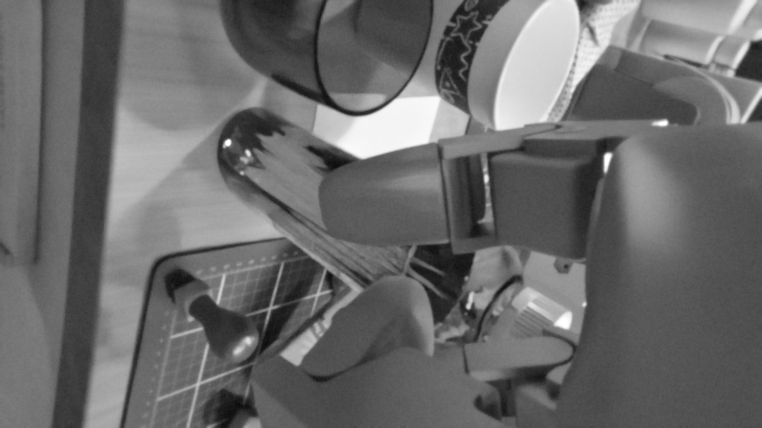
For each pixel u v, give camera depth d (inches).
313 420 3.04
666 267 2.09
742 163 2.55
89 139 10.99
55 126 11.93
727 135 2.97
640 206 2.49
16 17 11.04
